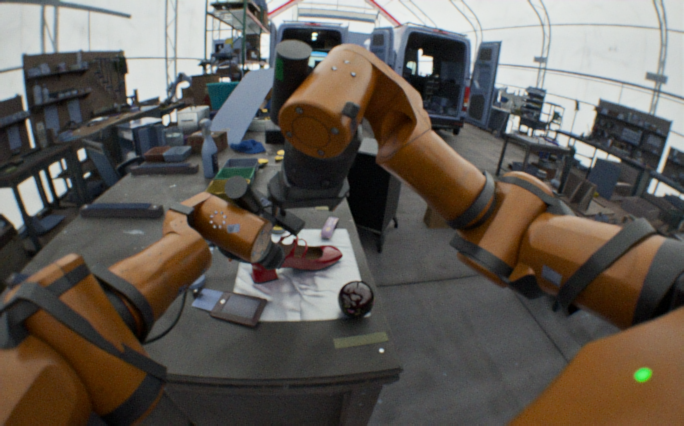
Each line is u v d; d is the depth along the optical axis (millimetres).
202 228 354
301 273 684
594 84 5077
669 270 115
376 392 534
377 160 299
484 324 1633
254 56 8546
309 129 229
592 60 4974
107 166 1522
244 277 646
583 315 1635
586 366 71
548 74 6578
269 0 11673
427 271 2123
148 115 3331
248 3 6531
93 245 651
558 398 63
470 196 284
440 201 293
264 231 371
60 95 1883
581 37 5116
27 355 77
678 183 2829
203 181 1135
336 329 538
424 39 6743
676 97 2831
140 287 202
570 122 6054
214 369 416
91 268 174
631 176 1840
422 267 2166
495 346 1465
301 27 6129
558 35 5863
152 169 1164
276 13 13846
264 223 365
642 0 2855
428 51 6972
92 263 584
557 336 1487
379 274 2062
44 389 73
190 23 6115
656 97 3427
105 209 787
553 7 5446
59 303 110
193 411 593
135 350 155
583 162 5743
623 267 154
